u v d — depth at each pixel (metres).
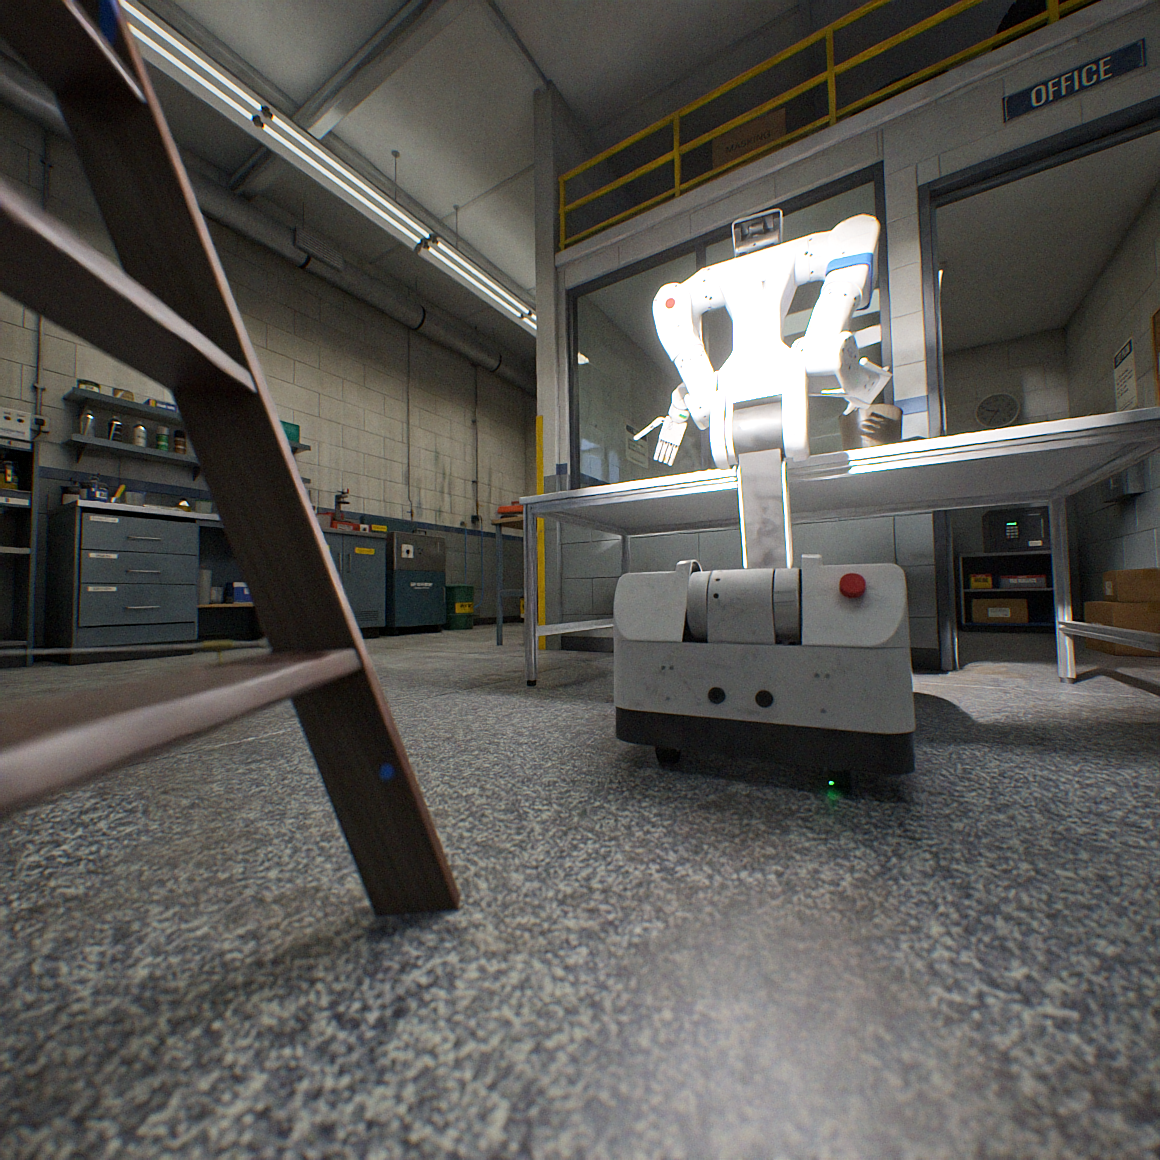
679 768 0.932
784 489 1.197
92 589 2.688
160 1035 0.374
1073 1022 0.372
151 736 0.228
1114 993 0.398
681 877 0.572
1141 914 0.494
